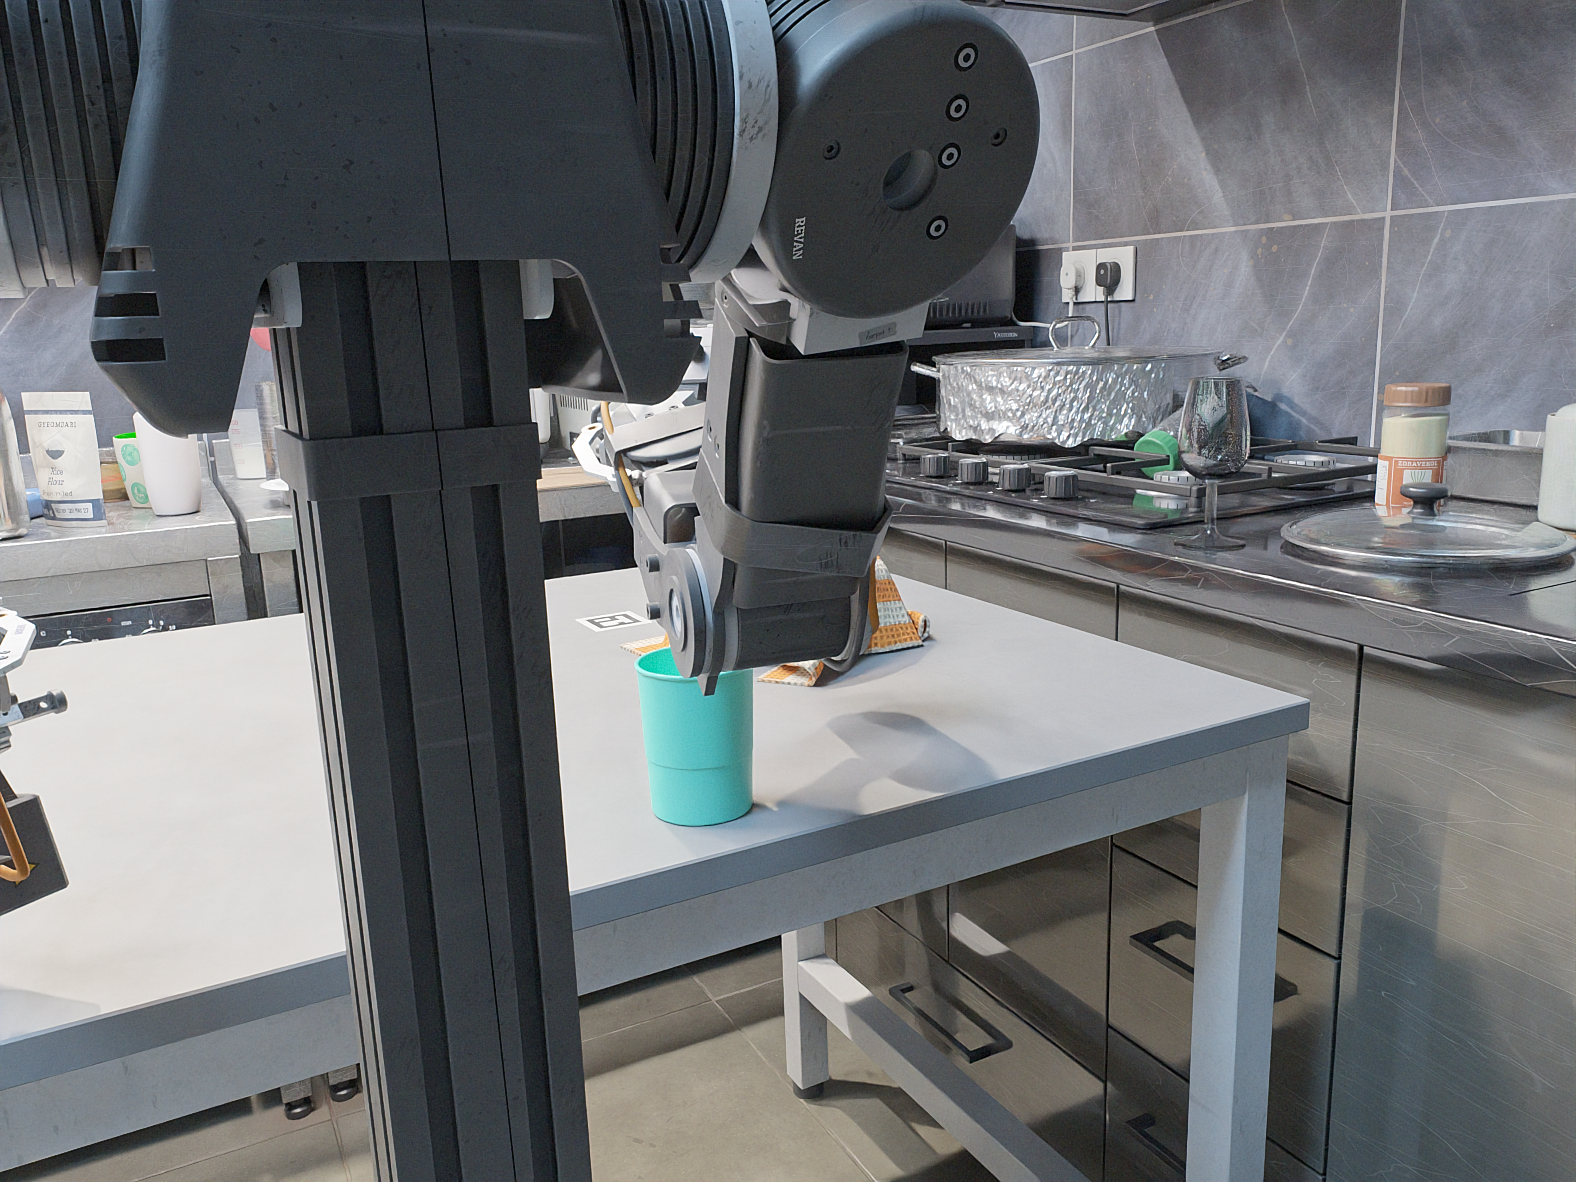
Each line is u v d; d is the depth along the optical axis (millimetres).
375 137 292
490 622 362
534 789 369
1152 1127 1298
